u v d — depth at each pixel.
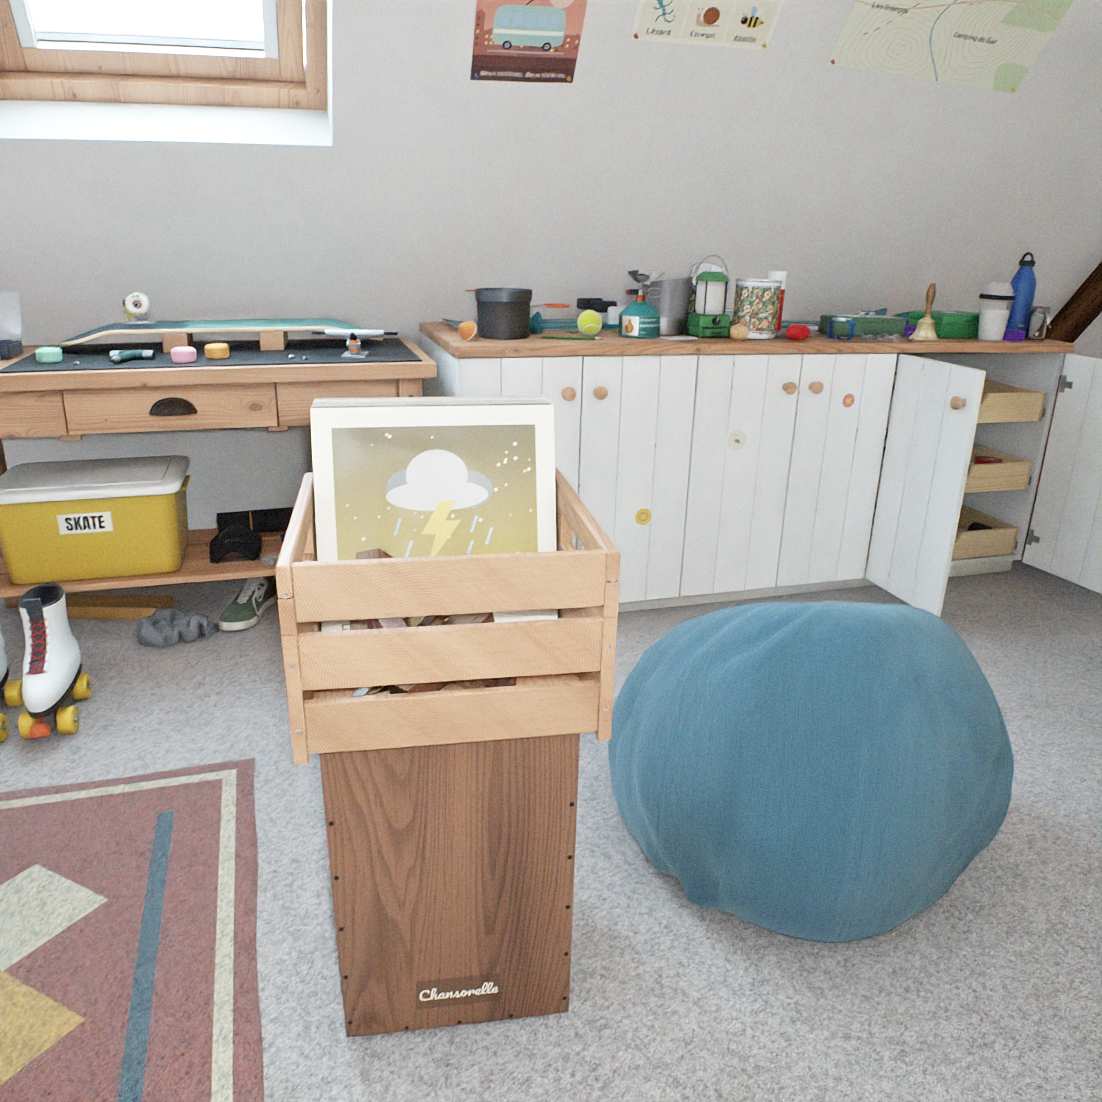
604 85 2.068
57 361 1.922
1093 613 2.533
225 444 2.796
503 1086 1.071
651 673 1.411
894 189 2.535
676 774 1.273
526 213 2.339
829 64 2.139
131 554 2.091
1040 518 2.708
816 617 1.202
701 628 1.323
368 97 1.967
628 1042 1.137
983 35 2.150
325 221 2.223
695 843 1.275
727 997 1.211
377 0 1.790
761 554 2.483
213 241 2.198
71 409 1.874
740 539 2.445
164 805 1.576
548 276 2.545
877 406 2.429
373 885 1.040
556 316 2.690
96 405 1.886
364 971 1.084
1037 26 2.155
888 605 1.238
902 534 2.442
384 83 1.947
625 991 1.218
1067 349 2.548
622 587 2.386
